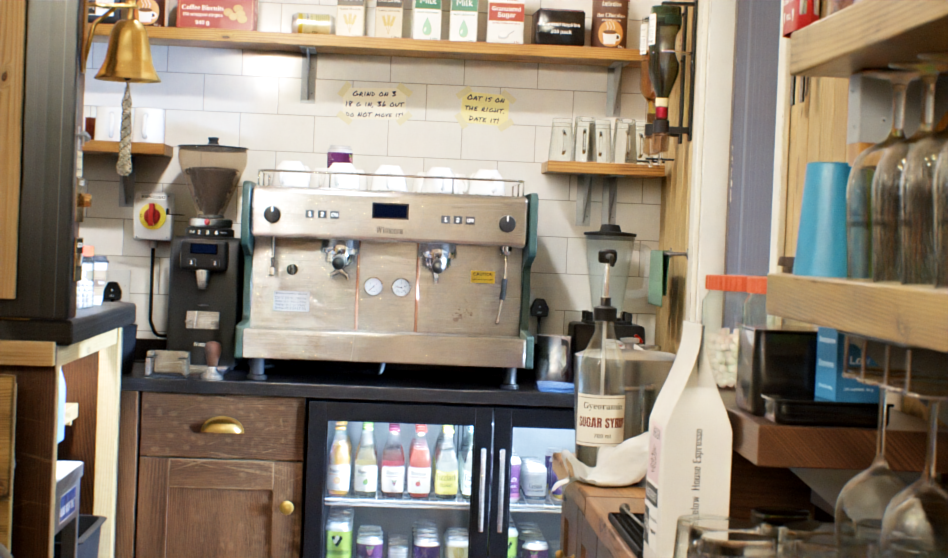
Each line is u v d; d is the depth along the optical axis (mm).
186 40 4988
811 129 3392
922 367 1944
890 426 2120
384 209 4669
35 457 3655
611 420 3201
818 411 2081
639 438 3100
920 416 2284
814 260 1917
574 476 3174
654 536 2219
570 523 3359
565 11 5041
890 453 2077
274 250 4722
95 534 4389
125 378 4585
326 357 4617
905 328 1509
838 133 3187
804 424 2083
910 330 1494
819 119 3331
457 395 4628
